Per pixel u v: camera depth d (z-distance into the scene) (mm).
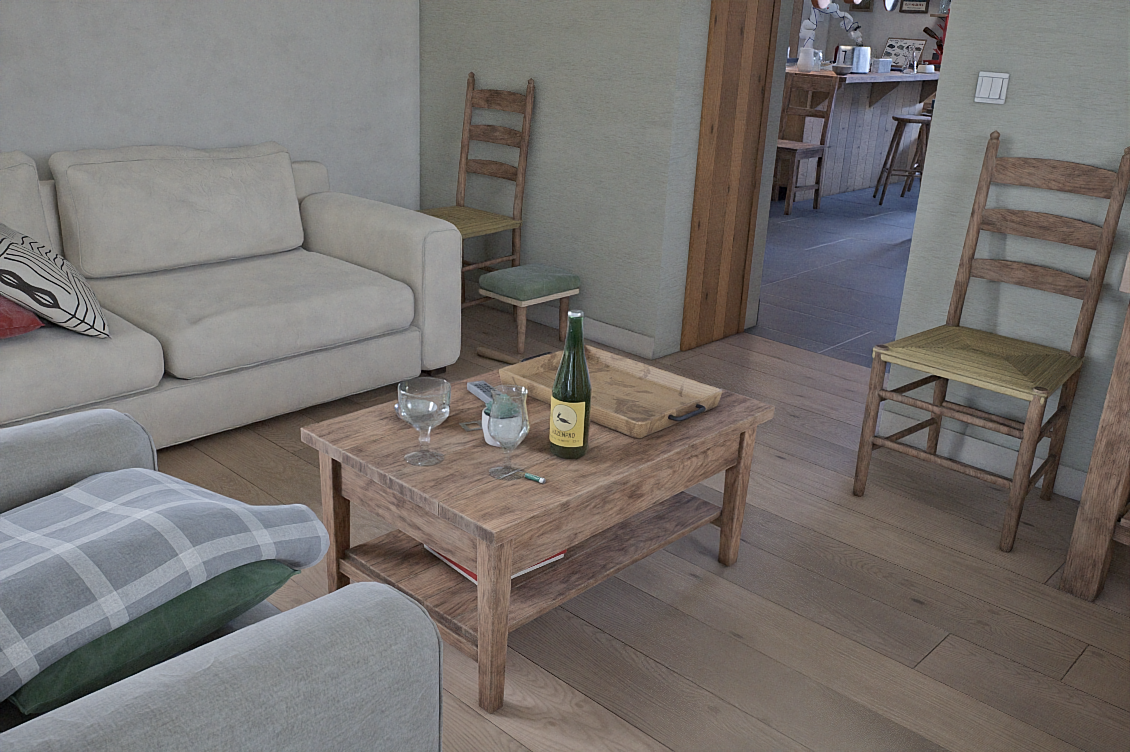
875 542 2625
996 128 2857
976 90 2864
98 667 1204
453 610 1997
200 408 2937
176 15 3659
